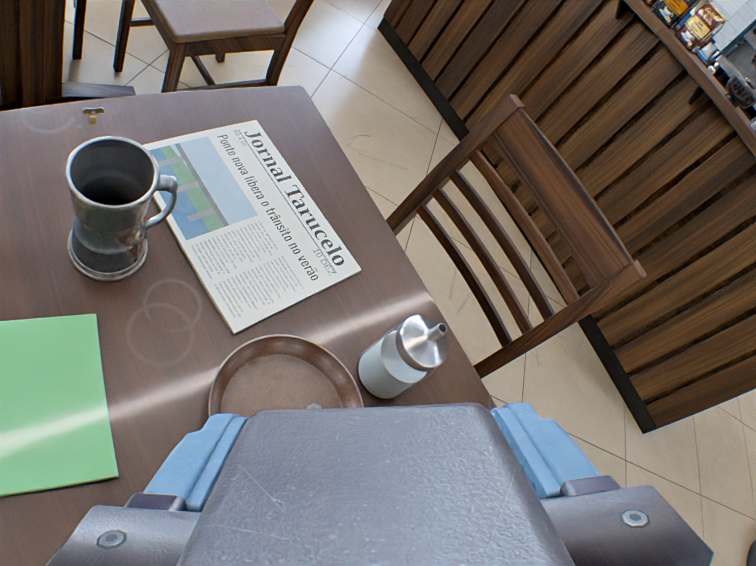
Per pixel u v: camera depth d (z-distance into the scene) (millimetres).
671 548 57
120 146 458
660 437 2048
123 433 443
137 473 431
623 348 1966
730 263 1560
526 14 1929
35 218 498
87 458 406
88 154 441
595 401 1945
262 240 632
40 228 496
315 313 624
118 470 423
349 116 2097
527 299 2051
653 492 71
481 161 953
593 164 1890
